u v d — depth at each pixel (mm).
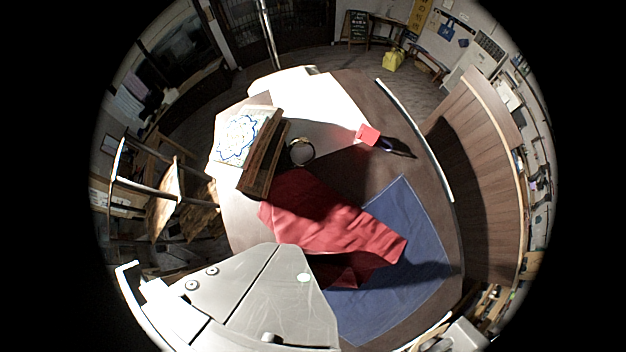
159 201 350
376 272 220
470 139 655
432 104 1473
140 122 777
